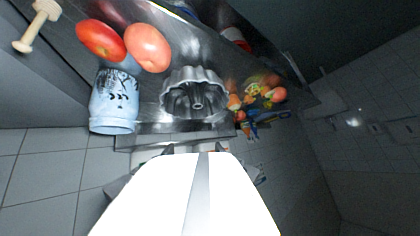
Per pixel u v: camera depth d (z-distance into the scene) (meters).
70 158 0.395
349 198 1.569
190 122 0.735
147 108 0.437
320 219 1.276
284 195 1.035
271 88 0.478
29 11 0.125
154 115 0.516
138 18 0.162
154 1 0.151
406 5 0.802
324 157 1.844
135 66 0.245
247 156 0.945
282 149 1.348
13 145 0.329
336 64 1.535
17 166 0.320
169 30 0.188
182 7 0.382
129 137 0.424
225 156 0.101
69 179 0.375
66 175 0.375
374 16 0.879
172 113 0.366
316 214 1.264
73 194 0.368
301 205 1.151
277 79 0.413
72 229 0.339
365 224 1.414
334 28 0.955
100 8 0.142
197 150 0.522
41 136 0.372
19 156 0.329
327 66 1.549
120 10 0.149
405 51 1.103
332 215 1.516
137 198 0.051
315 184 1.553
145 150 0.374
